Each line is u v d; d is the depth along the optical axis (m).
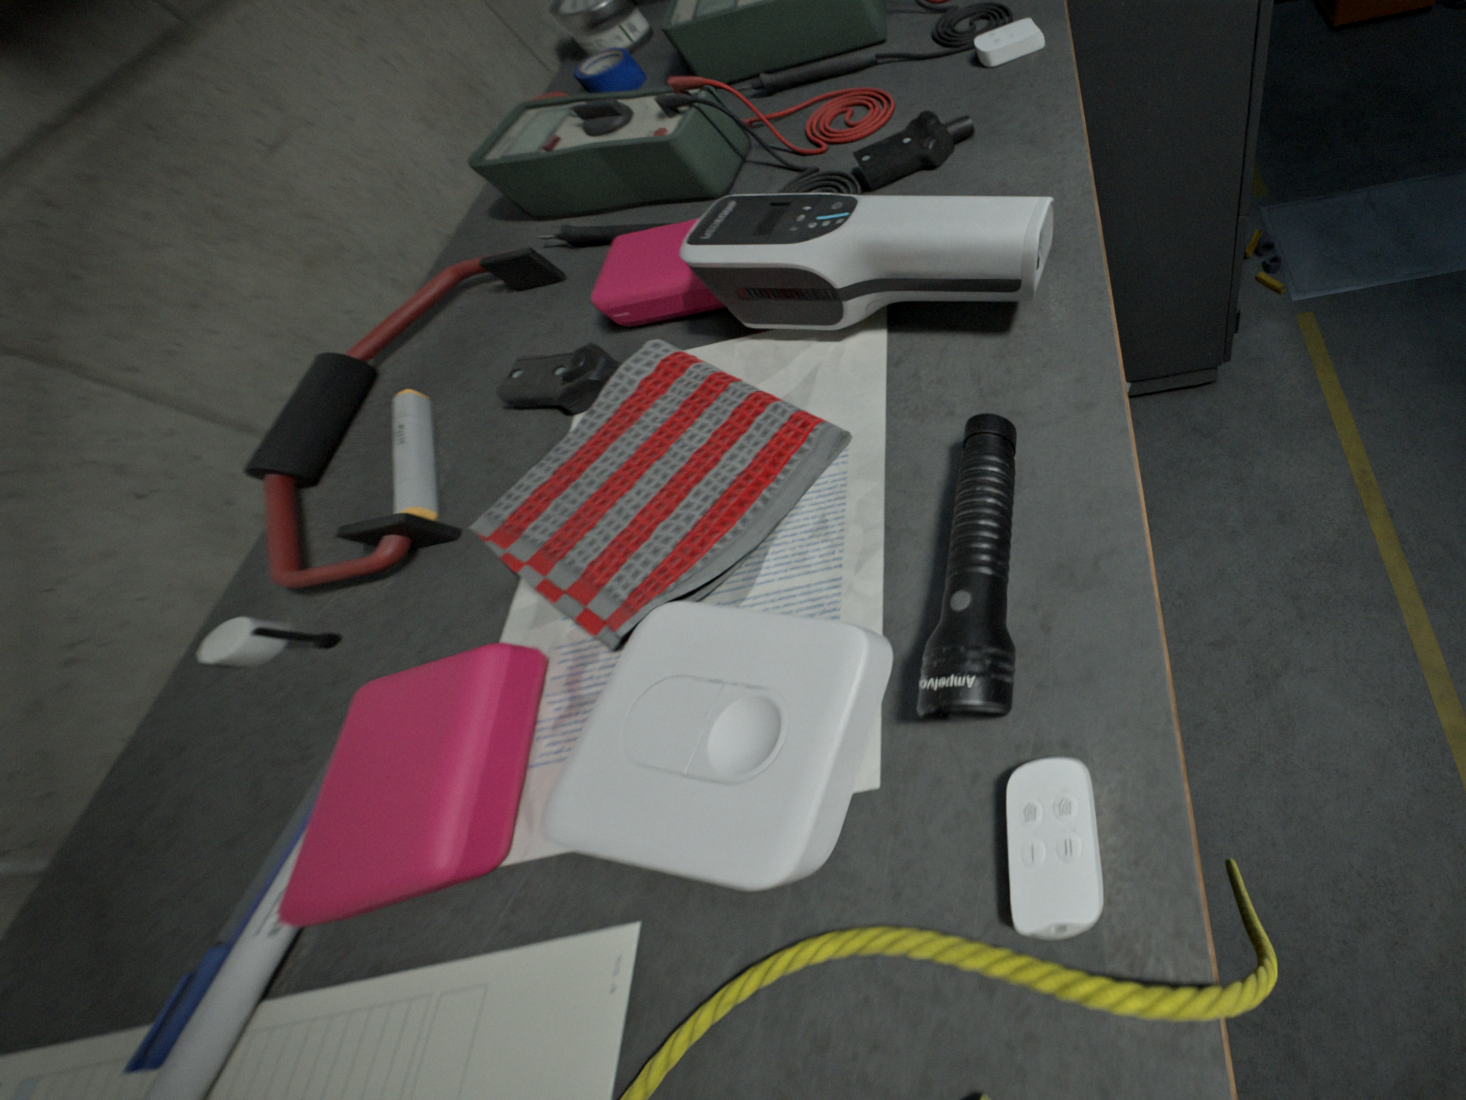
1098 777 0.201
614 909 0.201
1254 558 1.156
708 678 0.209
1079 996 0.162
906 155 0.366
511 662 0.228
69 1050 0.201
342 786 0.204
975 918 0.186
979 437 0.242
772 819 0.184
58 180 0.270
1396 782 0.950
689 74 0.486
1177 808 0.193
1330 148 1.697
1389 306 1.402
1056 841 0.183
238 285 0.320
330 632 0.271
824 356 0.311
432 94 0.431
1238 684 1.051
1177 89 0.732
